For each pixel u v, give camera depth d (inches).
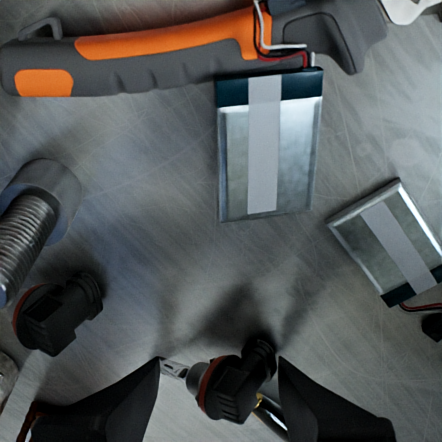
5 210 8.08
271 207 7.48
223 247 9.01
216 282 9.45
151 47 6.41
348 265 8.67
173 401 11.57
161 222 9.00
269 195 7.36
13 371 11.79
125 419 8.31
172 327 10.29
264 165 7.08
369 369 9.88
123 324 10.53
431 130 7.12
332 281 8.92
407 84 6.86
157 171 8.49
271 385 10.65
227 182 7.18
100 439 7.45
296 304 9.35
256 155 6.98
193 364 10.75
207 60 6.37
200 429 11.97
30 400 12.75
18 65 6.72
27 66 6.71
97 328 10.75
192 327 10.18
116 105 8.02
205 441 12.21
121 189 8.81
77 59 6.59
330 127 7.47
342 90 7.14
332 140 7.57
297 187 7.33
